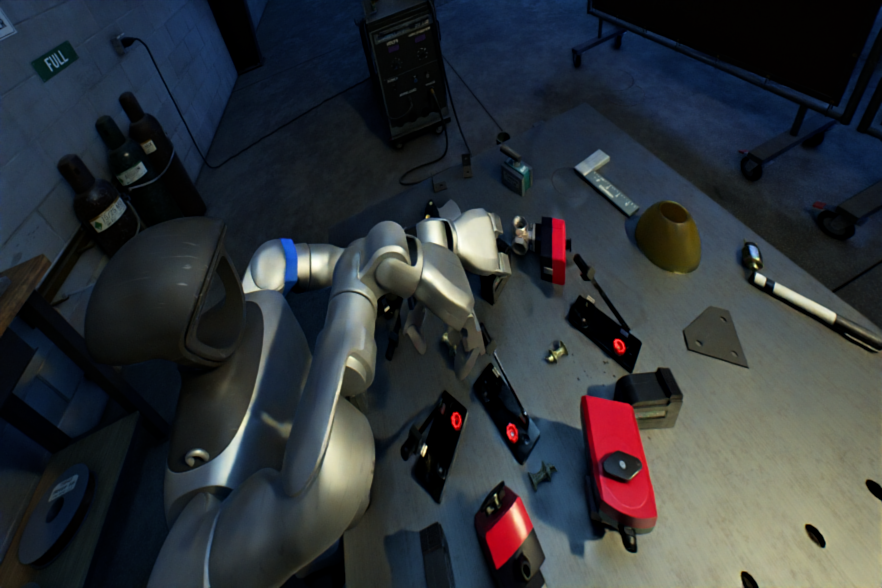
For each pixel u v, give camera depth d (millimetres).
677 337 548
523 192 825
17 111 1564
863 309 1180
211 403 378
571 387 537
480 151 2262
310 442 261
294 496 251
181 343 311
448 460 503
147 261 313
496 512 405
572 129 955
